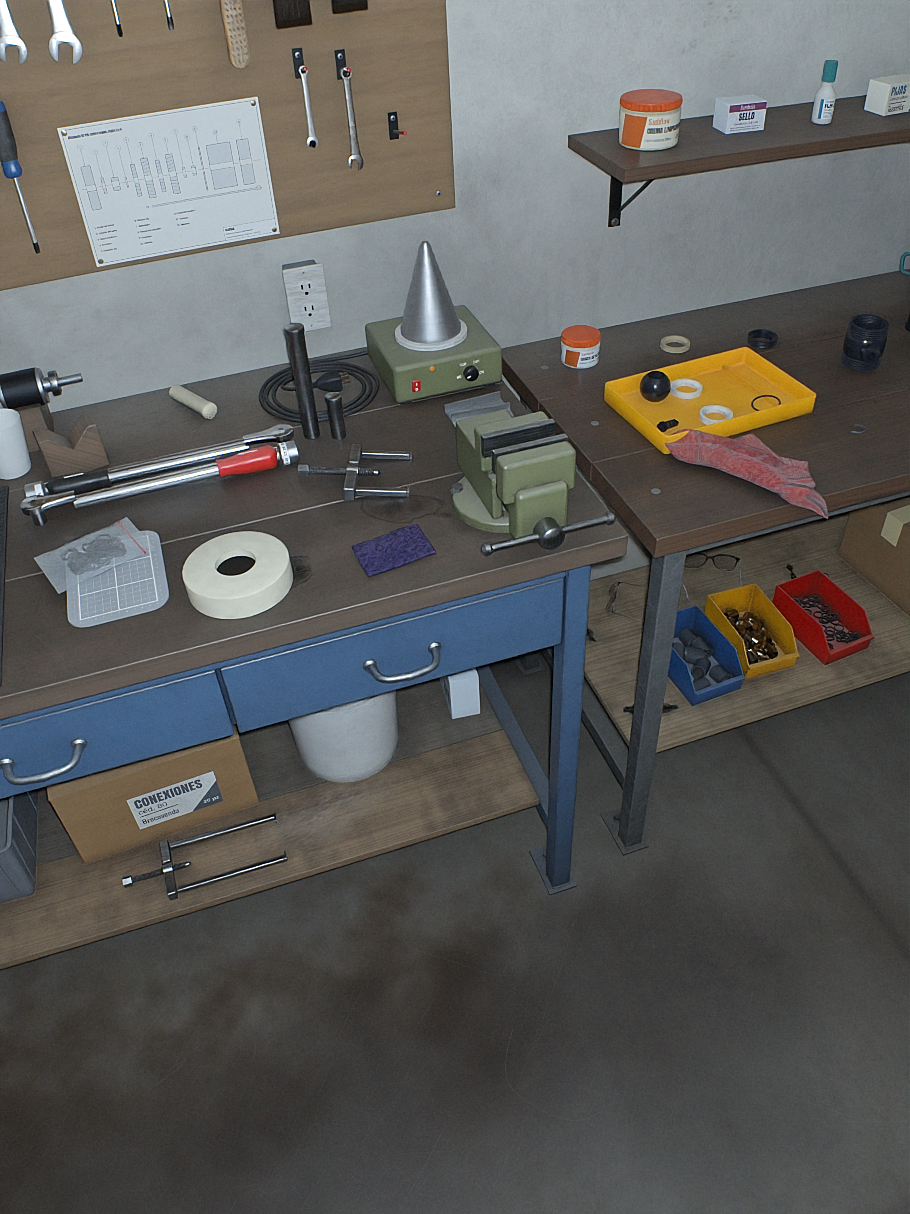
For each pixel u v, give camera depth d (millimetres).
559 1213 1454
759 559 2284
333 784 1846
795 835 1949
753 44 1610
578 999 1716
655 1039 1653
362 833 1757
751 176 1774
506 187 1638
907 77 1624
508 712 1986
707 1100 1569
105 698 1210
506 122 1565
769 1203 1445
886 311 1858
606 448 1533
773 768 2081
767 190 1804
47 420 1534
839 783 2041
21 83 1292
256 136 1439
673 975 1740
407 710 1981
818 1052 1616
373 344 1613
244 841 1757
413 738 1923
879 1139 1503
